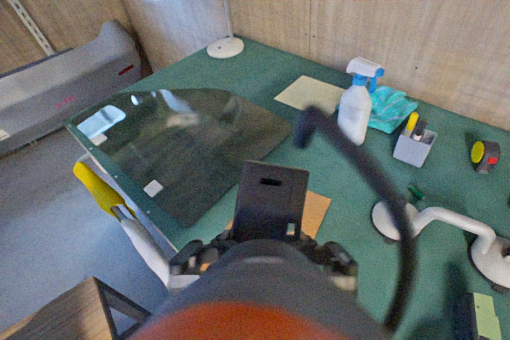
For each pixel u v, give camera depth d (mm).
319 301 73
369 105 722
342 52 1071
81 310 767
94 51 1840
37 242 1581
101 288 837
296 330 51
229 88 1085
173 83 1145
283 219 267
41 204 1762
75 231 1608
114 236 1566
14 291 1405
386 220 634
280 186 268
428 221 589
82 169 907
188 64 1240
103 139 931
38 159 2047
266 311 60
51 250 1539
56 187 1848
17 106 1645
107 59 1904
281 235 267
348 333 57
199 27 1637
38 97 1694
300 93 1022
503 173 722
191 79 1153
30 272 1464
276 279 84
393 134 848
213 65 1214
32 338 732
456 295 543
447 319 518
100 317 751
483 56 770
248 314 58
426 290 553
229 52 1247
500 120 835
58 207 1735
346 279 197
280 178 269
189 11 1610
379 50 964
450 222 556
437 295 546
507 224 630
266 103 1001
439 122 866
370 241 631
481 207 663
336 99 981
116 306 932
